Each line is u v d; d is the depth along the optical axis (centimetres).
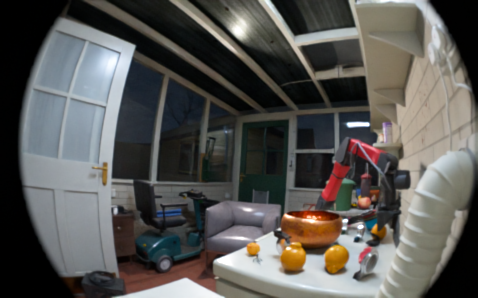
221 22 165.5
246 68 242.8
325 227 58.6
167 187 254.5
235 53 200.2
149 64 229.1
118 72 127.5
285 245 54.1
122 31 169.0
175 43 198.7
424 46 37.8
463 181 16.1
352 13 126.7
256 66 228.4
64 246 82.1
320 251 60.2
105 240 113.2
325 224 59.1
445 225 17.1
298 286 38.6
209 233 187.2
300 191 307.1
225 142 516.3
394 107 117.3
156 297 28.4
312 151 302.5
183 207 275.4
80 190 102.2
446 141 32.6
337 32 150.4
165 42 187.2
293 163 313.4
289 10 141.6
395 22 42.0
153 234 188.6
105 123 121.6
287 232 64.1
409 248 20.9
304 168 714.1
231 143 504.0
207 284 160.2
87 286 72.1
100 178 117.2
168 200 254.5
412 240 20.9
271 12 137.7
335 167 91.5
